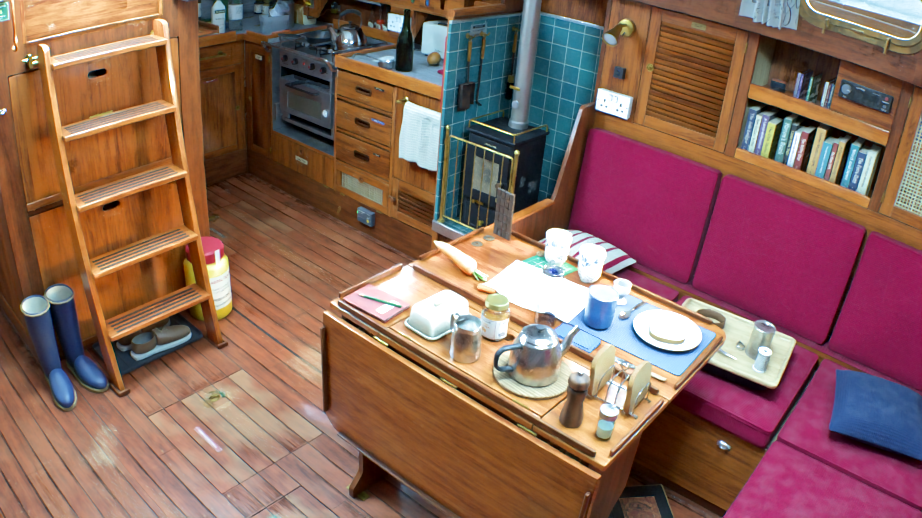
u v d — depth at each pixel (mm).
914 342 2214
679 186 2673
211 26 2781
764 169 2502
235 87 4103
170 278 2992
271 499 2217
